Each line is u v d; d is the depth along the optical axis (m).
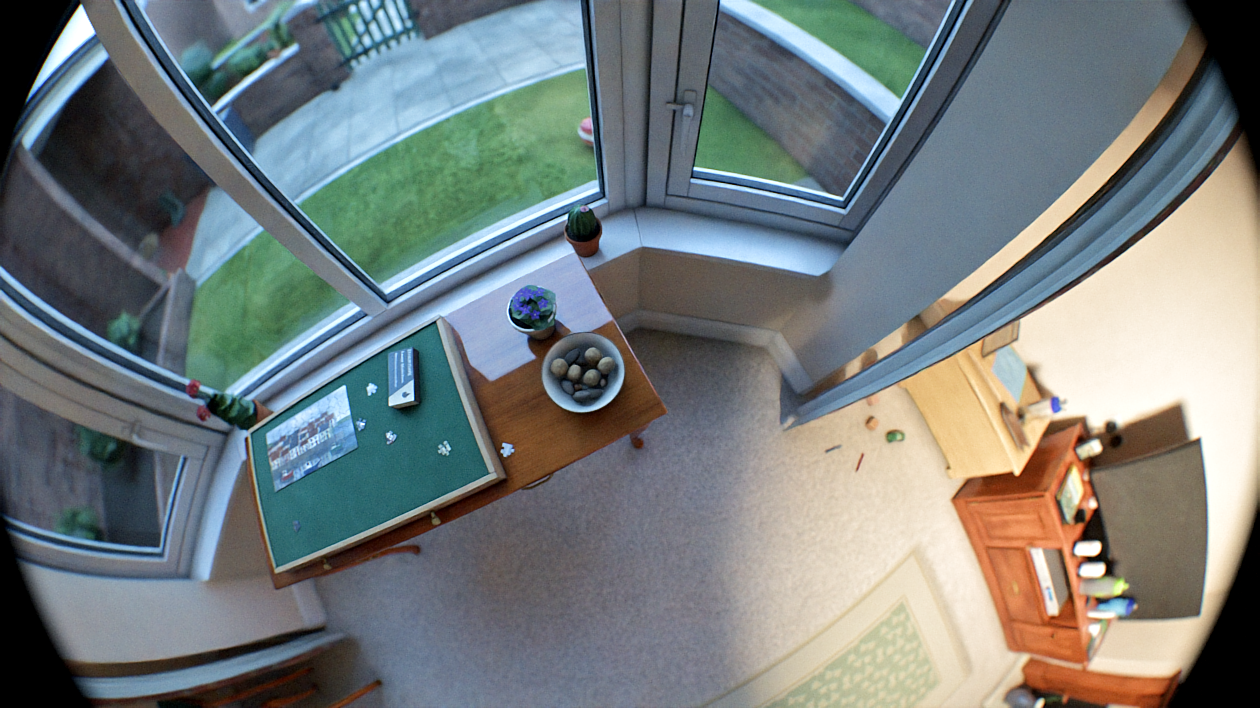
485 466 0.623
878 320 0.873
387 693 0.940
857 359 1.491
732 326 1.416
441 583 1.165
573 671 1.045
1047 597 0.692
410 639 1.059
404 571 1.173
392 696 0.937
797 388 1.409
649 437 1.390
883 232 0.735
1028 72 0.263
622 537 1.250
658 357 1.511
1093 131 0.207
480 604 1.141
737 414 1.417
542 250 0.999
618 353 0.701
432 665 1.022
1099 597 0.461
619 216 1.040
